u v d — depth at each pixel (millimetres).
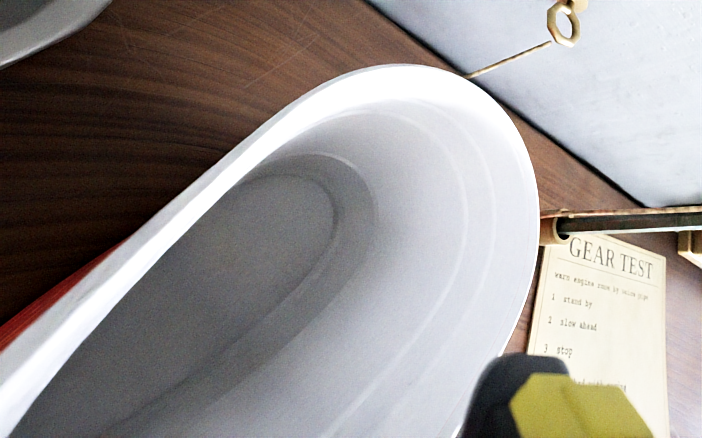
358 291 139
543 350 230
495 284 114
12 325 123
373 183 157
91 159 144
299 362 124
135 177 146
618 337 278
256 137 76
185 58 157
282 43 178
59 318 66
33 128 142
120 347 140
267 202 157
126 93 149
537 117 284
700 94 231
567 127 286
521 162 127
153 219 70
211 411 126
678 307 346
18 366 65
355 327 125
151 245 71
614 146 294
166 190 148
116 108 148
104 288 67
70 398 138
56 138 143
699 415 326
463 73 260
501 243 122
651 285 325
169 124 151
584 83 244
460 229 131
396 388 100
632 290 305
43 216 140
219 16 166
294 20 185
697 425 321
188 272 146
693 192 325
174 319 144
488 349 100
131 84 150
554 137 300
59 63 147
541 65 239
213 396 130
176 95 154
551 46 224
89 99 146
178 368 144
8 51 117
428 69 109
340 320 131
